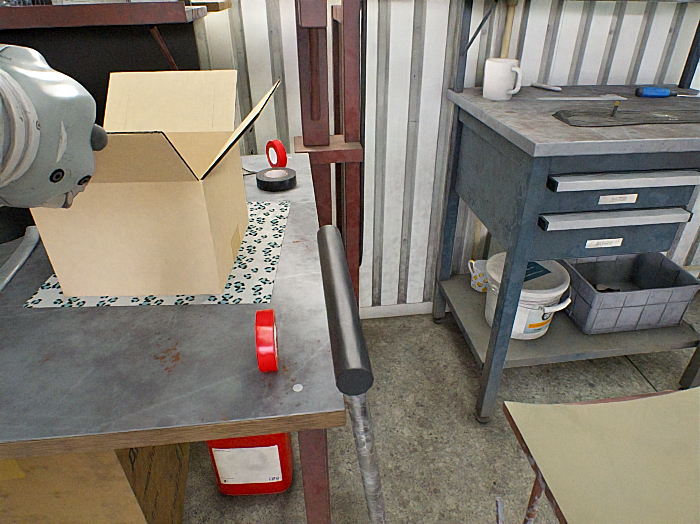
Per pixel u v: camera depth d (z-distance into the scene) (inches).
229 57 48.63
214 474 47.24
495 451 49.46
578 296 54.50
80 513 31.51
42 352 17.42
